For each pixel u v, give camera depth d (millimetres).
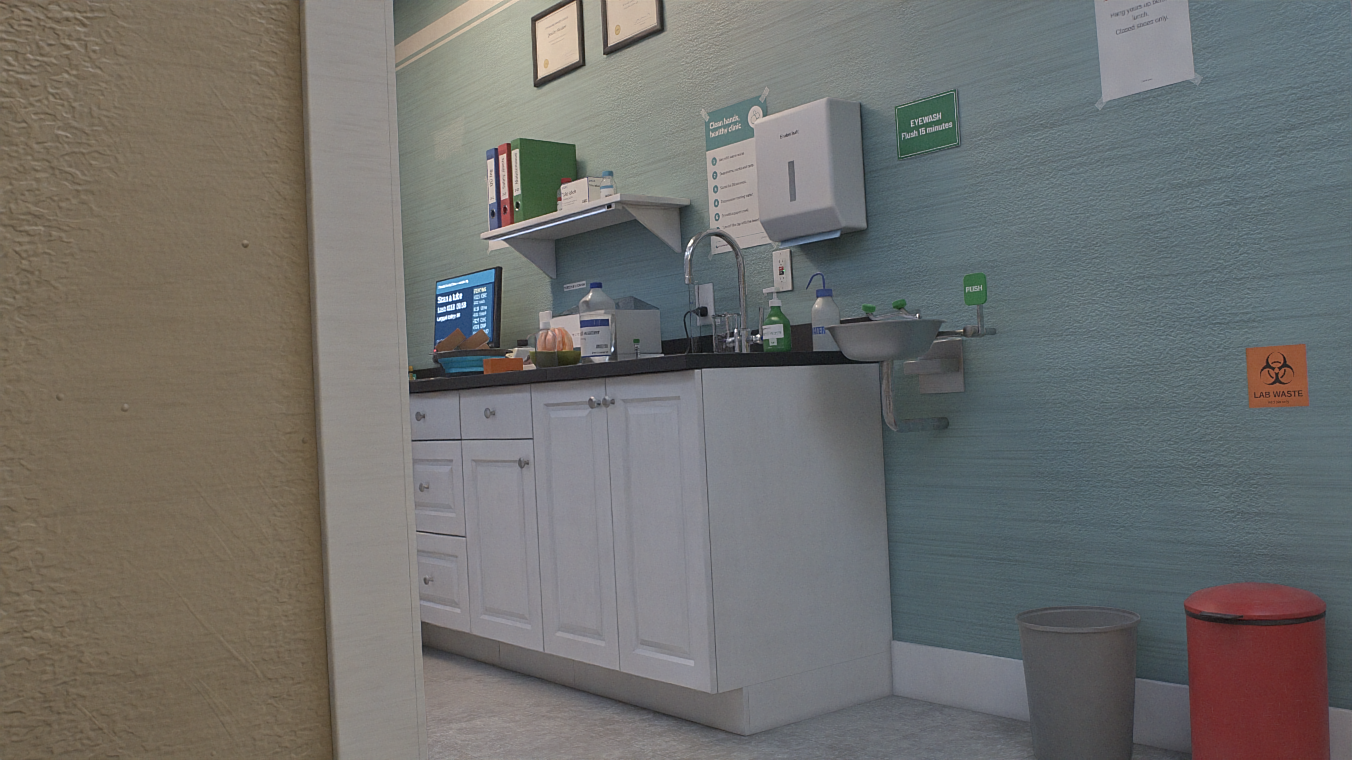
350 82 832
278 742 792
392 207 848
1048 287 2741
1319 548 2272
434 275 5125
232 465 782
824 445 3017
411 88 5253
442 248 5061
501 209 4169
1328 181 2239
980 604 2917
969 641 2946
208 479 772
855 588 3062
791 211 3211
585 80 4189
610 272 4102
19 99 712
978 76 2875
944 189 2968
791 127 3201
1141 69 2536
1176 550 2509
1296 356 2297
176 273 766
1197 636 2212
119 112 748
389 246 845
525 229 4029
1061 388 2721
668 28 3814
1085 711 2413
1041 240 2751
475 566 3623
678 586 2844
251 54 802
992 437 2876
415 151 5237
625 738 2846
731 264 3608
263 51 807
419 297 5242
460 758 2742
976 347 2906
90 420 730
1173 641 2518
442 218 5054
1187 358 2478
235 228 791
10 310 705
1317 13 2242
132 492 743
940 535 3010
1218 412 2428
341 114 827
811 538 2975
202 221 777
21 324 708
